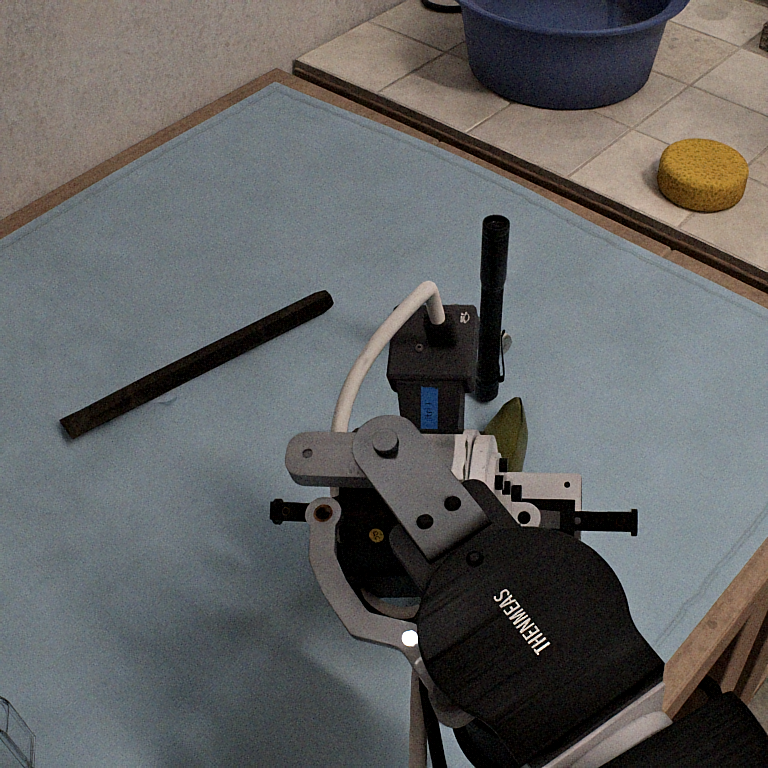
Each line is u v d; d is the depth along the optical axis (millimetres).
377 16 1080
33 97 824
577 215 839
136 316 763
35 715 547
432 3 1084
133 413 696
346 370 722
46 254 816
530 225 830
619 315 757
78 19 821
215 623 586
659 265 795
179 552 620
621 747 328
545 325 750
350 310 764
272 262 802
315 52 1029
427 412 464
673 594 596
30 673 565
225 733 540
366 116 945
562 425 685
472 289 778
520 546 350
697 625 582
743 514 633
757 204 849
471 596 344
